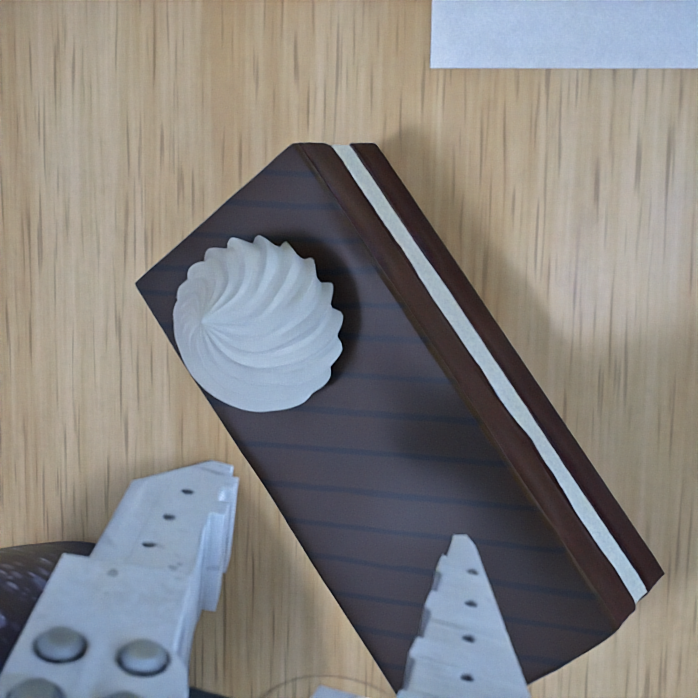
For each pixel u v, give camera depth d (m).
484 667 0.183
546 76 0.293
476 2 0.297
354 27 0.311
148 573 0.173
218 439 0.344
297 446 0.286
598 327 0.296
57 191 0.356
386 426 0.276
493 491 0.267
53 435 0.368
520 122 0.297
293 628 0.343
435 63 0.303
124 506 0.210
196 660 0.358
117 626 0.162
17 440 0.374
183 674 0.155
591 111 0.290
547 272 0.299
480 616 0.196
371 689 0.335
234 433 0.293
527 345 0.304
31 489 0.374
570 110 0.292
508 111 0.298
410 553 0.278
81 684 0.151
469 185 0.304
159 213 0.342
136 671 0.154
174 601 0.168
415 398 0.272
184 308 0.269
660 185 0.286
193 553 0.198
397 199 0.302
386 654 0.284
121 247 0.349
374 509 0.280
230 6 0.325
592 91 0.289
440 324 0.280
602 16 0.285
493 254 0.304
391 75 0.309
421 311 0.277
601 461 0.300
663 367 0.291
